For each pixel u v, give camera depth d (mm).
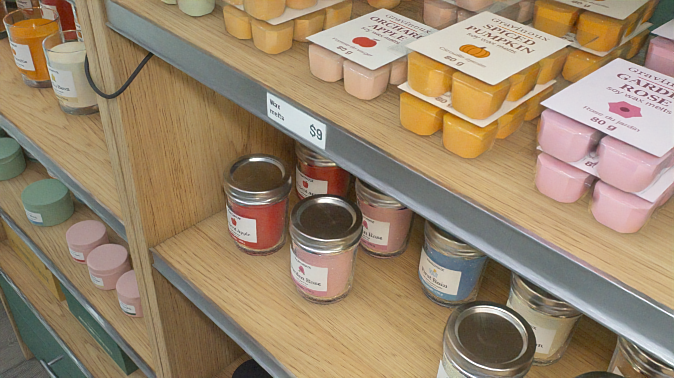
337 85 438
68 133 900
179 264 704
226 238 740
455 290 643
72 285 1061
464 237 352
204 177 734
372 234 697
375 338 633
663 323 287
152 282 753
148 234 711
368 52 421
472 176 359
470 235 350
